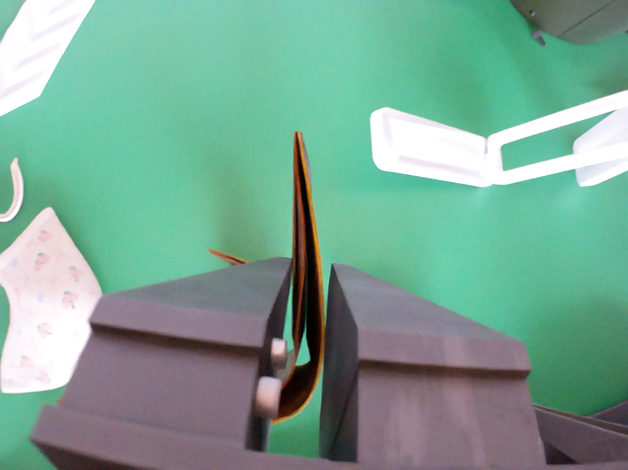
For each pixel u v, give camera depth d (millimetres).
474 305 516
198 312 64
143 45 526
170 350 61
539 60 550
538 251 525
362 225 518
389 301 89
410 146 432
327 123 527
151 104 520
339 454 70
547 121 441
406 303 89
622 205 537
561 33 536
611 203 537
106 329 61
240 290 83
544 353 514
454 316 80
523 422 56
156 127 517
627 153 366
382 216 520
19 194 494
